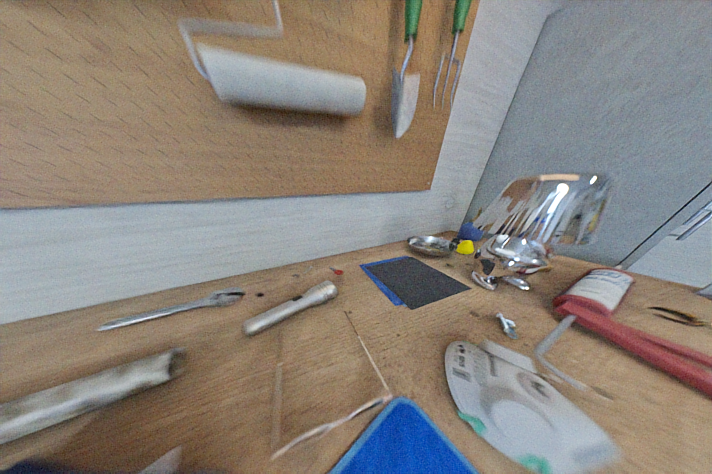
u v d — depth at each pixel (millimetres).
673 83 334
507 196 280
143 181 253
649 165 374
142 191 257
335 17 258
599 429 125
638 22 349
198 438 142
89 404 152
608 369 188
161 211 294
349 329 247
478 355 174
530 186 251
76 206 249
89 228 266
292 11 237
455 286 340
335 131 336
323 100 252
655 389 169
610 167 415
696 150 331
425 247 535
